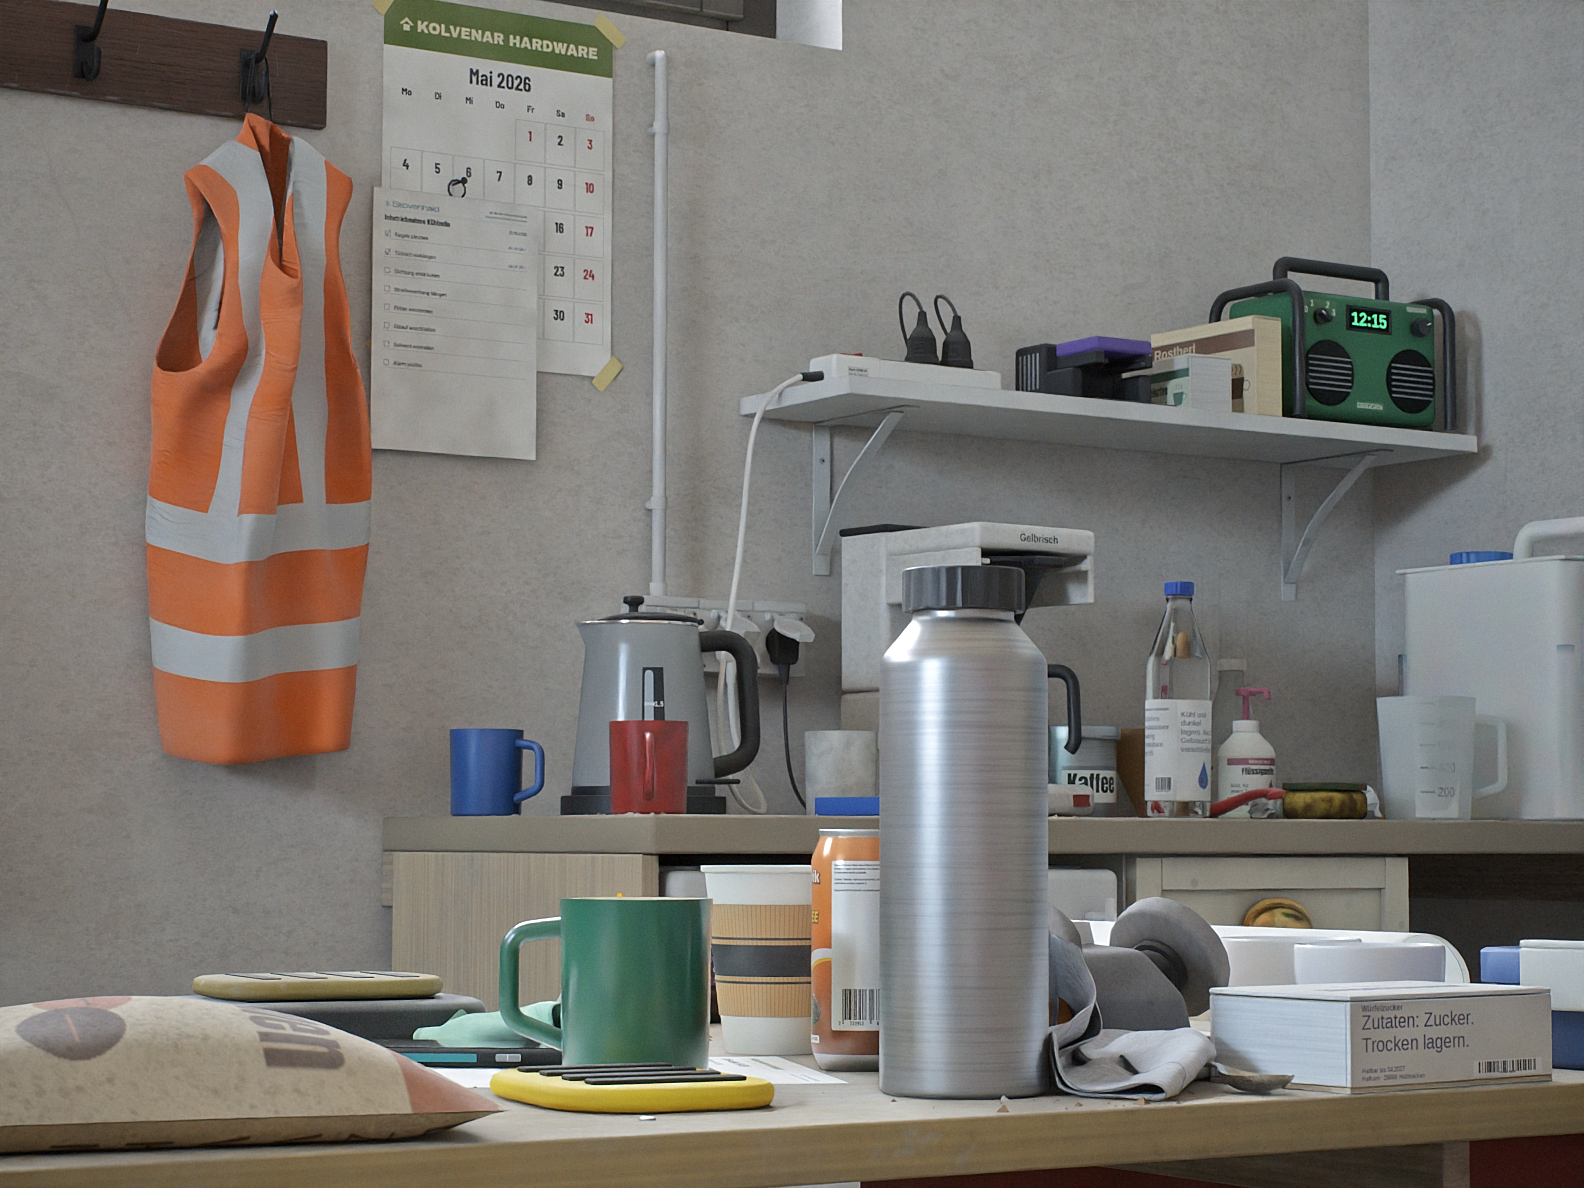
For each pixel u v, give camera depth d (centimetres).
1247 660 429.1
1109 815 388.2
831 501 394.0
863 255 399.0
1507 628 385.7
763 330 390.1
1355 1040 162.6
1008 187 412.1
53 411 340.3
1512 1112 167.8
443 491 365.0
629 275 380.3
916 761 159.9
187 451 341.8
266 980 195.0
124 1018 133.6
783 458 390.6
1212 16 432.9
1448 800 372.3
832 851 178.0
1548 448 416.3
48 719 337.9
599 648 346.3
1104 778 387.8
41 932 336.0
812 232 395.0
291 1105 132.0
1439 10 436.9
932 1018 158.5
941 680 159.6
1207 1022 226.1
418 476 363.4
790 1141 143.3
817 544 392.1
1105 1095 158.6
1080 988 172.3
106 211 345.0
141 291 346.6
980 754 159.2
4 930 333.8
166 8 350.2
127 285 345.8
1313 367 409.8
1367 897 361.0
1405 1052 164.8
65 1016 133.4
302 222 346.7
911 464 401.0
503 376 368.7
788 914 190.5
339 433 350.4
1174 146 427.8
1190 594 354.3
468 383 366.1
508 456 368.4
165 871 343.9
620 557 377.1
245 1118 144.8
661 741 323.0
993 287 409.7
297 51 356.5
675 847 308.9
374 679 358.8
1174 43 428.9
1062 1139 151.6
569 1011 168.3
